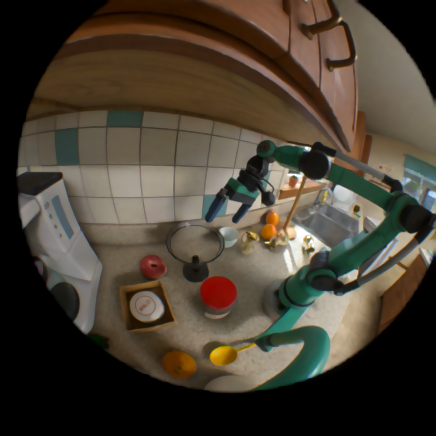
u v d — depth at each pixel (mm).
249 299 240
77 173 167
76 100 79
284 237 475
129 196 286
